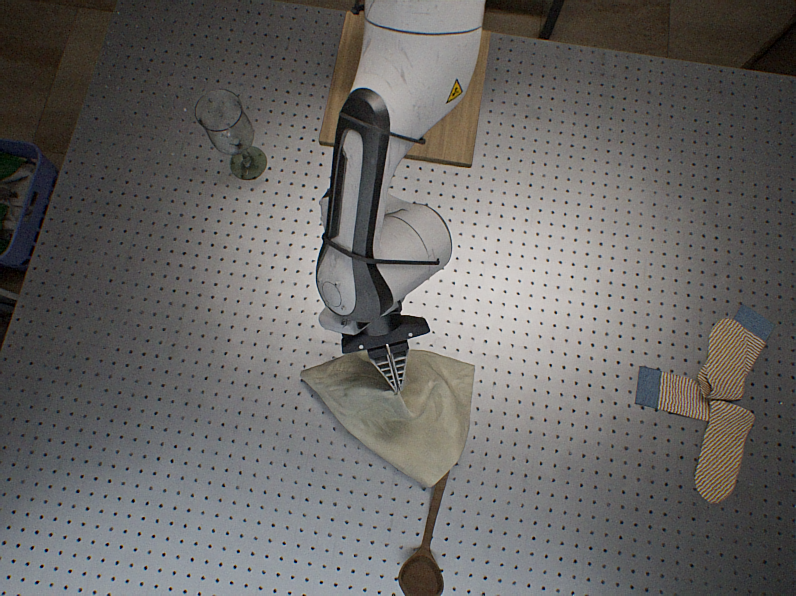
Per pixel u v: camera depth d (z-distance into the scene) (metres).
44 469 0.947
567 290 1.029
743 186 1.082
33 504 0.934
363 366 0.895
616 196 1.074
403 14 0.446
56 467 0.948
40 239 1.042
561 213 1.065
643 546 0.928
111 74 1.125
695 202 1.073
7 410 0.969
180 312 1.012
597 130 1.107
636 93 1.127
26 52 1.971
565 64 1.141
